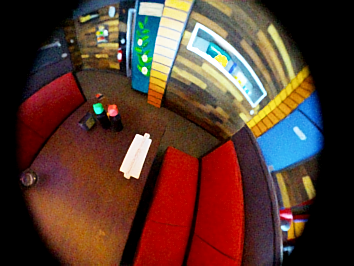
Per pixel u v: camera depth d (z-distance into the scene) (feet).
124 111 1.460
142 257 0.742
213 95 4.009
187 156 2.580
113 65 6.061
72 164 0.595
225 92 3.517
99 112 0.801
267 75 1.426
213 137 6.527
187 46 2.421
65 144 0.622
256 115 3.292
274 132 2.139
